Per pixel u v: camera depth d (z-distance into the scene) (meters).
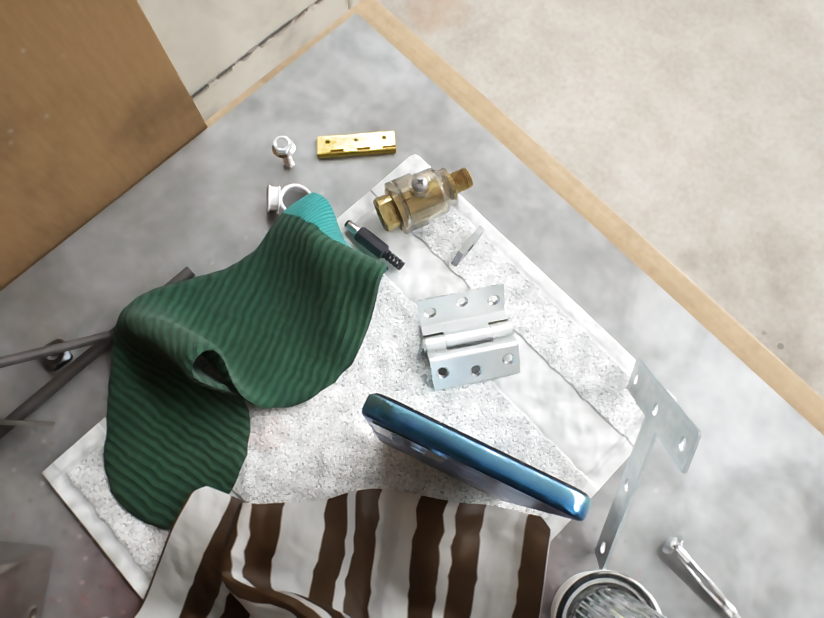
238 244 0.373
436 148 0.391
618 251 0.374
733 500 0.337
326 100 0.399
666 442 0.273
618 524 0.304
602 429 0.341
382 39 0.411
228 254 0.371
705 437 0.345
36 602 0.312
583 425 0.342
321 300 0.342
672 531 0.332
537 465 0.336
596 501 0.336
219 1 0.520
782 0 1.513
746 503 0.336
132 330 0.328
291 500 0.330
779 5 1.509
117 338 0.344
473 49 1.467
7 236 0.339
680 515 0.334
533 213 0.380
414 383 0.347
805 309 1.307
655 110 1.428
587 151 1.399
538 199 0.382
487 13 1.494
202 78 0.574
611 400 0.346
